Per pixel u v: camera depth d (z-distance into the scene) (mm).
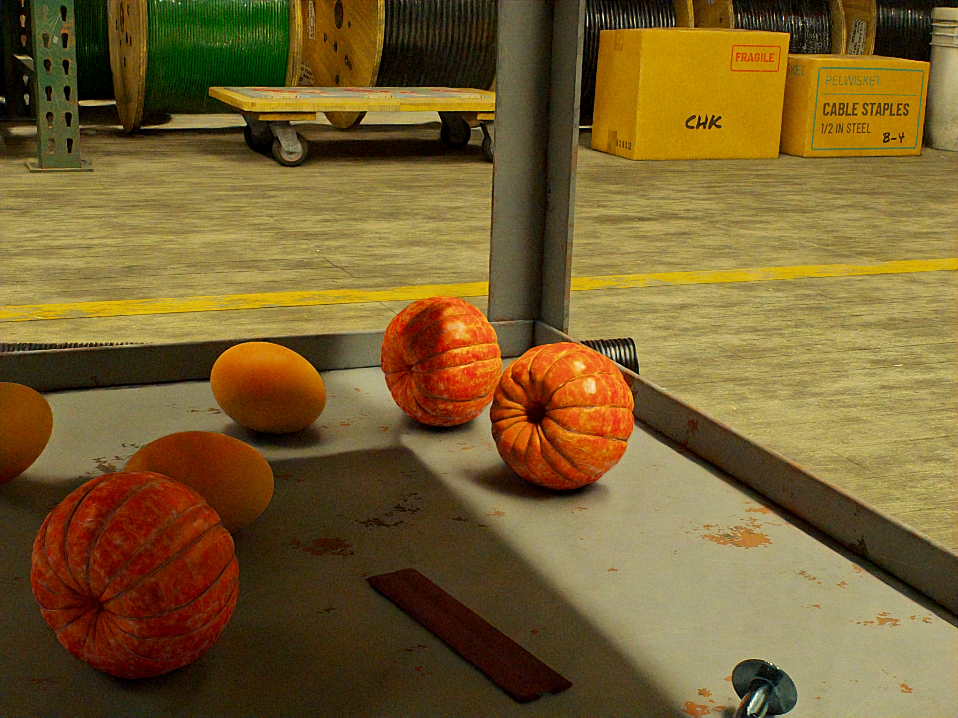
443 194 2602
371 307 1676
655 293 1809
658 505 589
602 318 1661
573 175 770
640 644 463
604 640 465
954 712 426
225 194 2512
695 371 1442
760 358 1502
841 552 546
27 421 570
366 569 515
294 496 585
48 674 430
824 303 1784
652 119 3207
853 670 450
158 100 3297
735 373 1439
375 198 2525
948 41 3626
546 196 801
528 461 585
